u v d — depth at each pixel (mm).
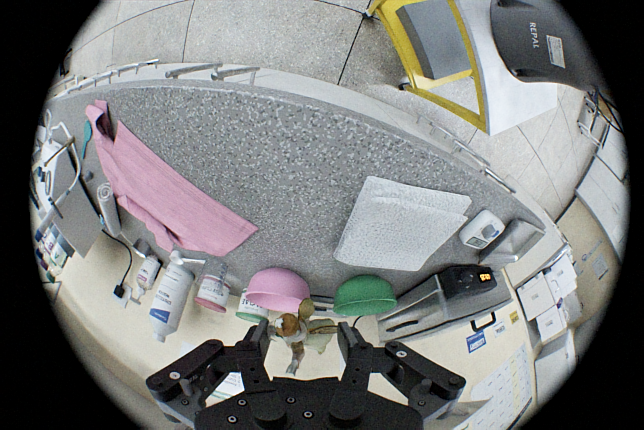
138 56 505
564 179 1111
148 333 244
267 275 268
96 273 227
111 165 151
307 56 746
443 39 421
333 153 163
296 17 598
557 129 737
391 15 450
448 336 535
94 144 119
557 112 632
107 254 307
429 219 189
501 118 275
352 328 116
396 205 173
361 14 586
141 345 199
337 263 292
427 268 323
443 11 339
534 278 682
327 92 463
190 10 438
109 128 112
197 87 115
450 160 168
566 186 1189
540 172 1103
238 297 484
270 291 241
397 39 520
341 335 108
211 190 192
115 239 338
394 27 486
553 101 190
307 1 538
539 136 854
